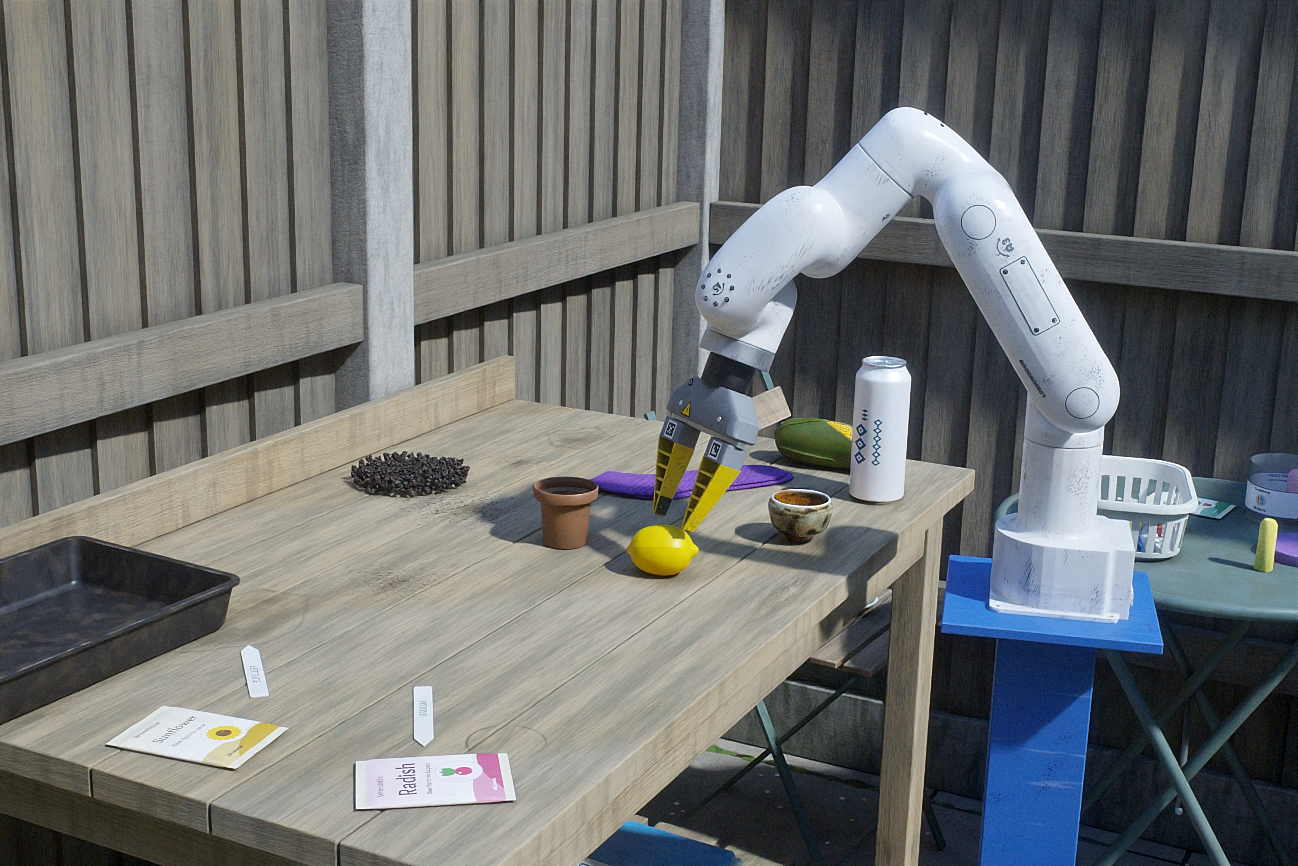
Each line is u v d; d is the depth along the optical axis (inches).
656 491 71.43
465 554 72.60
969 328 116.75
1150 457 112.97
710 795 116.72
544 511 73.38
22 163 67.90
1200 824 90.47
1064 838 71.59
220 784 51.71
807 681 128.51
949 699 123.20
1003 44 111.20
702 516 69.07
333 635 63.45
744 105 120.61
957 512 120.11
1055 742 70.62
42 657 55.81
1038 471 68.67
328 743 54.62
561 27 104.33
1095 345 63.50
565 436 91.46
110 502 70.77
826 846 116.25
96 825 55.46
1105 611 68.43
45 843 74.68
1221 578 87.30
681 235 119.36
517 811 50.51
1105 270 109.85
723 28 119.68
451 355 98.10
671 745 57.14
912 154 65.95
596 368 114.22
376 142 85.31
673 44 118.01
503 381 97.73
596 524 76.99
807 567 72.06
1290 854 113.60
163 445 77.50
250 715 56.51
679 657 62.21
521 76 100.60
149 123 73.91
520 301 104.12
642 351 120.12
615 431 92.72
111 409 72.05
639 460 87.30
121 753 53.57
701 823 118.97
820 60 117.19
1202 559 90.13
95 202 71.75
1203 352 109.83
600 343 114.40
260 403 83.22
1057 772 70.93
